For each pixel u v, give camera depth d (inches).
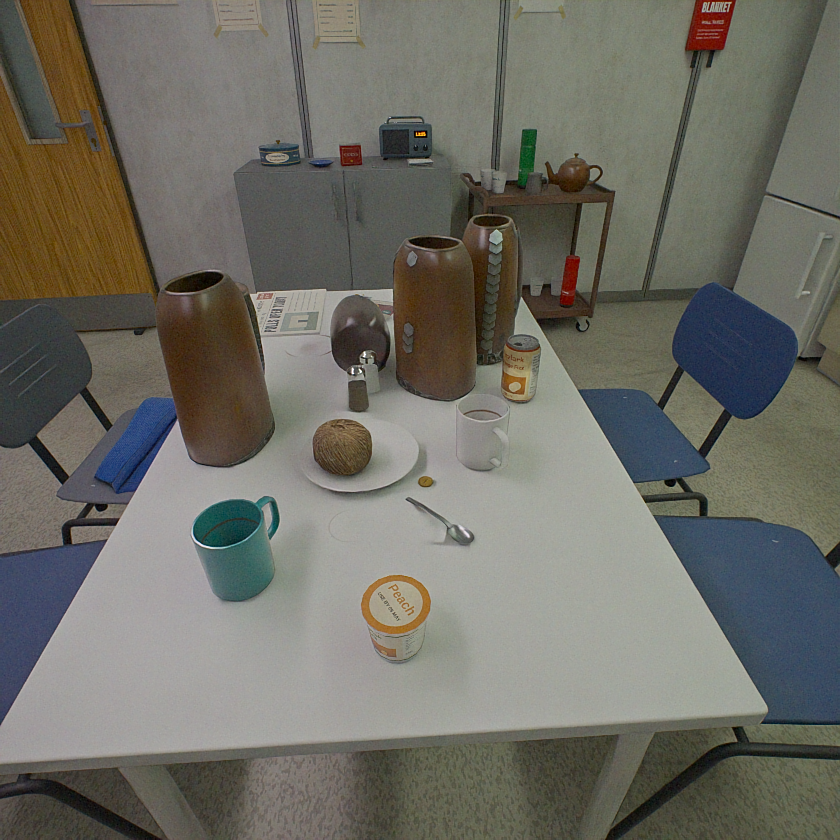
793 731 46.61
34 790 29.15
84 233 108.74
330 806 42.48
